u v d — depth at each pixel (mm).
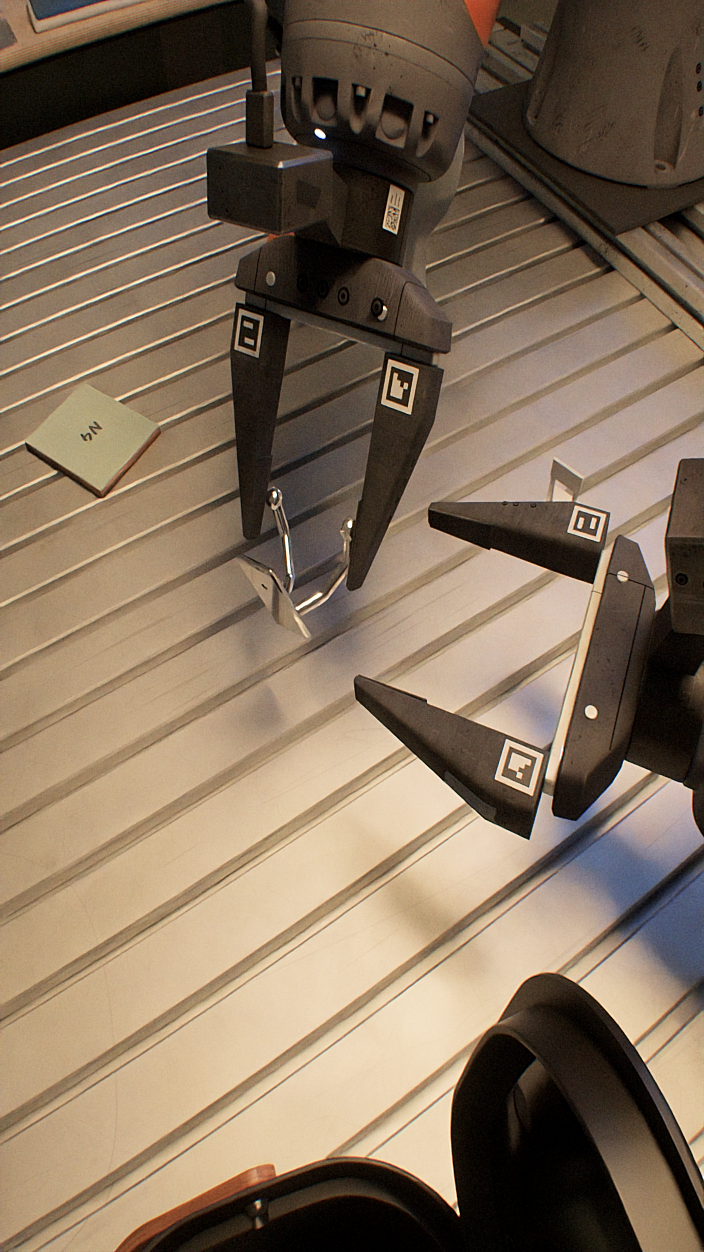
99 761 478
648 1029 389
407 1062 383
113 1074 381
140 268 776
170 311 733
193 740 484
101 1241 340
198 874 438
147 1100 374
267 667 517
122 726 490
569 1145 161
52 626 534
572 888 430
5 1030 391
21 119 1474
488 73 992
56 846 447
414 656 518
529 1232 193
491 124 838
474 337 704
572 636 524
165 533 591
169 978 407
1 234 825
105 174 891
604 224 727
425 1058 384
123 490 606
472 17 331
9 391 674
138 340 710
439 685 503
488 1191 219
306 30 331
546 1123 172
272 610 433
